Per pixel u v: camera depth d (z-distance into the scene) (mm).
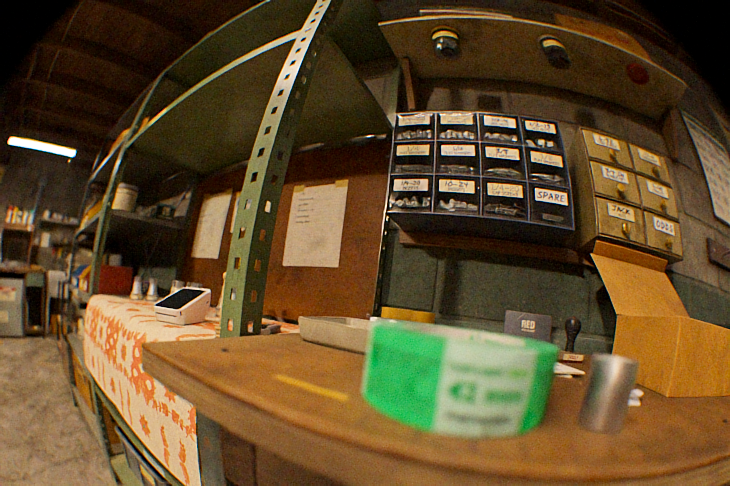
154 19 586
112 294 894
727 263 223
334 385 179
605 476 65
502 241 600
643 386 194
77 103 1081
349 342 301
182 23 789
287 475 173
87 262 1731
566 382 230
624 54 189
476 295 650
